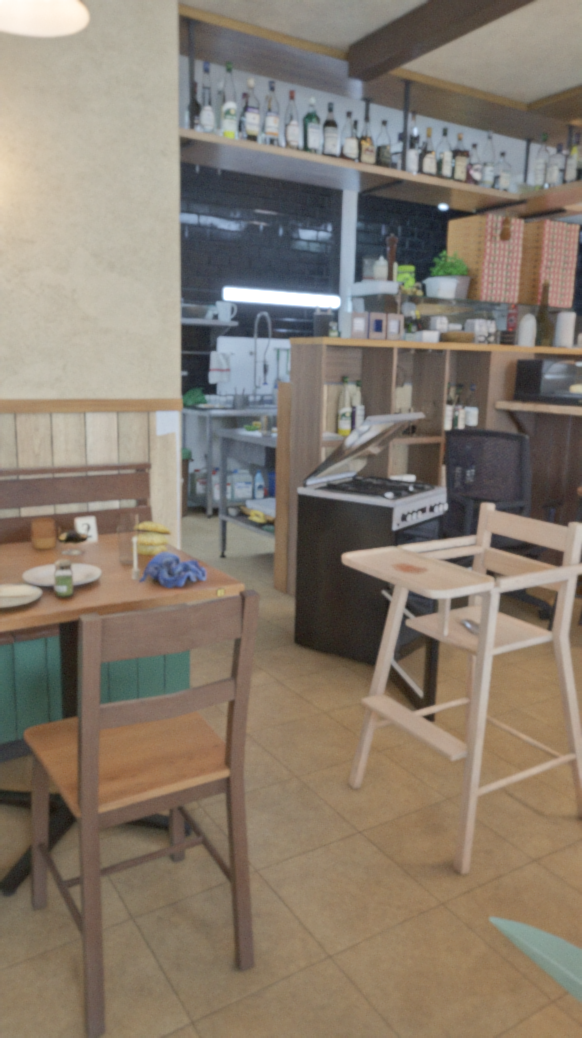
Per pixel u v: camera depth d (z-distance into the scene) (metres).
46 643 2.479
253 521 4.805
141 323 2.872
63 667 2.100
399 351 4.484
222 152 3.588
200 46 3.565
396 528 3.196
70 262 2.698
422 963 1.709
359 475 4.309
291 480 4.226
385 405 4.208
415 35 3.236
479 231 4.815
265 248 6.872
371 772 2.492
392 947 1.753
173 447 3.032
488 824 2.229
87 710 1.392
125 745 1.703
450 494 4.041
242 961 1.667
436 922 1.834
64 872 1.978
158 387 2.953
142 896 1.896
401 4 3.206
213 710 2.902
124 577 1.993
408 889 1.945
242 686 1.562
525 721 2.880
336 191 7.158
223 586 1.936
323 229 7.150
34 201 2.602
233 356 6.893
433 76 3.982
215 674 3.235
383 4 3.209
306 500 3.419
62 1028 1.526
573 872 2.030
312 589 3.474
